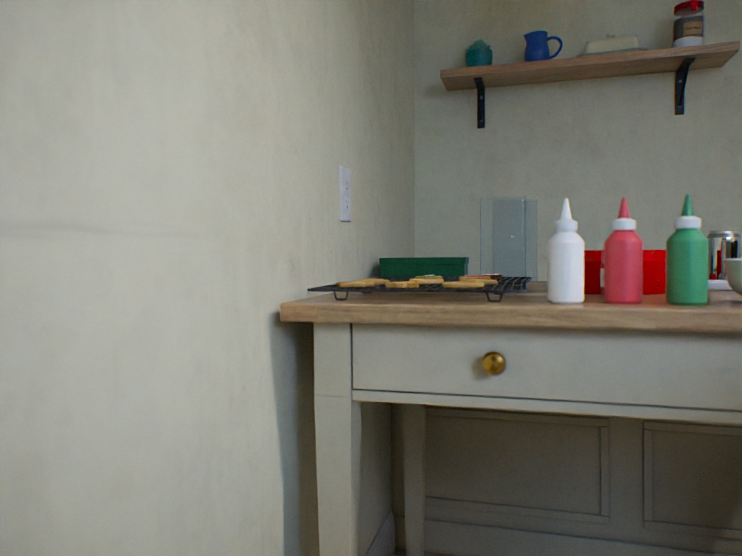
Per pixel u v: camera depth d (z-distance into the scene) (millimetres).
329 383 961
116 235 605
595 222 1939
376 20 1583
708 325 782
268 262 946
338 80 1280
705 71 1845
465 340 904
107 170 593
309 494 1120
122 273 614
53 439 529
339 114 1287
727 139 1836
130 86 627
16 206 491
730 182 1838
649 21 1879
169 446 693
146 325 651
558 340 870
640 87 1892
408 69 1979
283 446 1004
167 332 688
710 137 1847
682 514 1548
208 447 775
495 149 2011
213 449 787
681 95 1832
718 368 819
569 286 871
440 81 2050
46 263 520
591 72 1856
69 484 547
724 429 1510
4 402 481
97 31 581
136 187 635
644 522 1566
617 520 1588
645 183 1897
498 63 1999
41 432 516
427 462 1713
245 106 872
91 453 573
